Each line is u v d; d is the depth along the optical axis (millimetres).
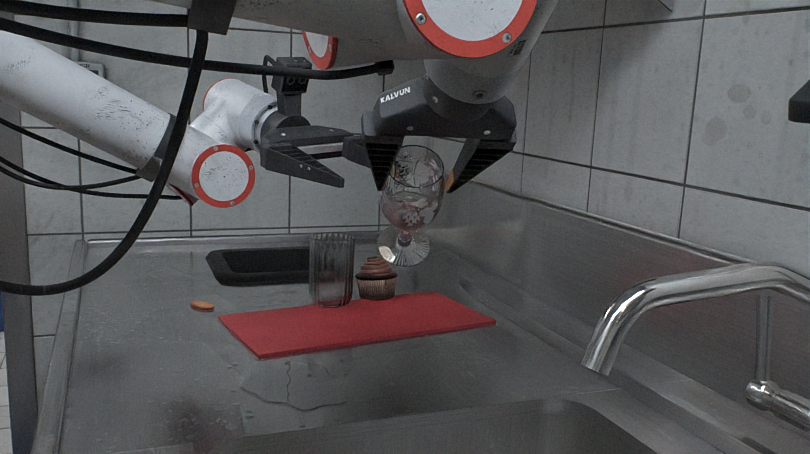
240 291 1178
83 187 940
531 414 818
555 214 1162
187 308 1080
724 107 867
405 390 824
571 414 817
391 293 1158
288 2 373
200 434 701
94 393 780
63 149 906
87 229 1454
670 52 947
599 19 1083
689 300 530
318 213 1618
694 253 886
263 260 1434
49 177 1411
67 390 771
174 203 1504
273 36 1510
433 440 778
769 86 807
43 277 1442
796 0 772
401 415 760
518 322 1070
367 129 695
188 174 924
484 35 396
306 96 1559
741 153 846
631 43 1017
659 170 974
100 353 891
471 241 1440
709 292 532
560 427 827
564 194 1181
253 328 993
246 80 1508
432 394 816
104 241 1430
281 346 930
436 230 1595
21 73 808
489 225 1368
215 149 925
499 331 1041
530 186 1276
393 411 769
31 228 1417
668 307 930
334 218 1634
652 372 912
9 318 1430
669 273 926
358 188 1640
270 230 1587
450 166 1578
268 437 708
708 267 865
